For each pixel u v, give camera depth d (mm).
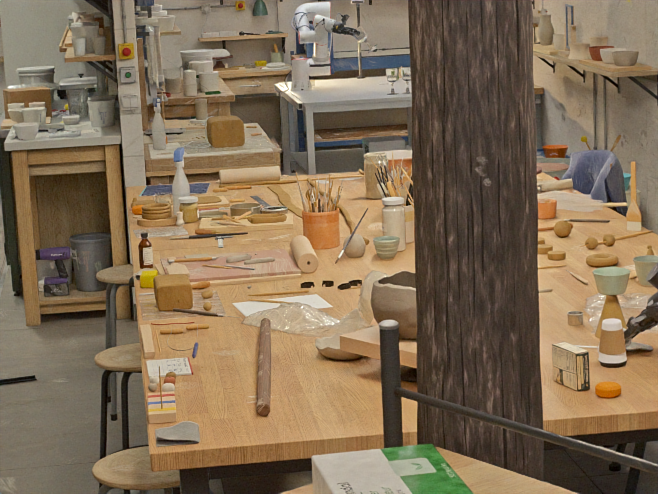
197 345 4208
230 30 12841
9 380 7018
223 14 12812
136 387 6843
